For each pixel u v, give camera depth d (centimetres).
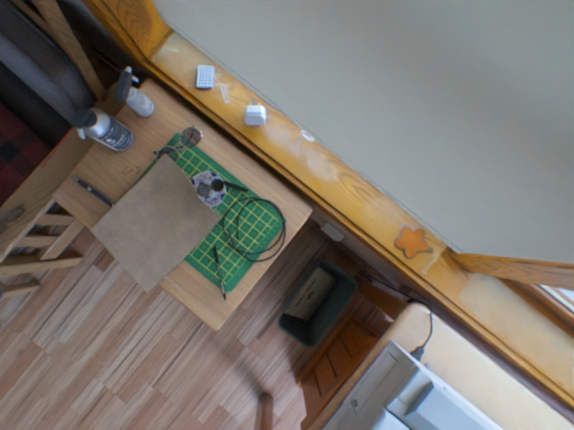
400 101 45.0
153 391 165.7
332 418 89.6
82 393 165.9
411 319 92.3
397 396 72.7
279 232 92.8
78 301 167.3
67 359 166.4
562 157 34.0
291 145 91.2
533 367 89.6
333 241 159.0
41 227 131.9
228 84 91.8
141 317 166.9
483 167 44.8
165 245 92.1
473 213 58.5
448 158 48.9
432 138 47.3
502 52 28.6
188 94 92.4
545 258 54.5
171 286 92.5
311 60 51.8
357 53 42.4
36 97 128.0
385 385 79.1
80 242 168.2
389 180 73.0
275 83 70.0
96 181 93.6
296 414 164.9
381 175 73.7
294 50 52.7
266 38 55.6
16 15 89.2
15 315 167.3
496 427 73.9
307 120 76.0
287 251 167.4
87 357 166.4
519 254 59.9
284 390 165.3
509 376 91.8
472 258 79.3
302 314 157.6
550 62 26.6
